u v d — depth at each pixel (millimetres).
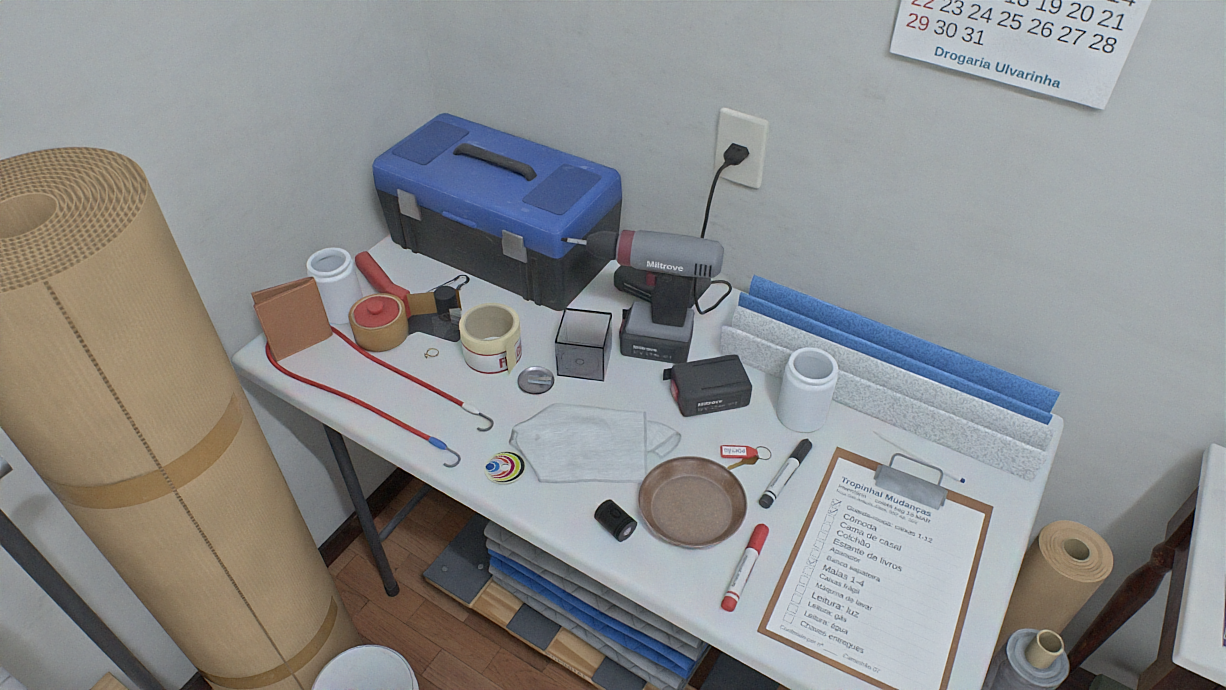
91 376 889
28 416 902
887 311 1367
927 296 1307
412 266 1526
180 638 1297
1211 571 1018
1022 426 1192
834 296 1408
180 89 1167
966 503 1160
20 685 1304
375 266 1456
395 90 1539
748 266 1471
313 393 1309
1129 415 1237
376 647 1514
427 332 1402
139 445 977
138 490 1016
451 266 1520
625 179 1502
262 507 1204
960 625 1032
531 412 1282
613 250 1234
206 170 1256
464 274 1510
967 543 1114
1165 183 1013
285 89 1325
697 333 1403
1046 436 1180
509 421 1269
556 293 1405
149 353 929
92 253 827
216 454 1076
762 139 1285
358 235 1604
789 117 1246
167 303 938
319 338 1382
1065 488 1388
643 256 1219
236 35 1210
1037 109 1044
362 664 1548
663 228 1526
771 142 1290
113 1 1038
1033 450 1150
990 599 1060
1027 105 1048
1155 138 988
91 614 1051
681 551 1112
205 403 1035
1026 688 1196
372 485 1972
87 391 897
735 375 1268
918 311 1333
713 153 1362
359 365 1351
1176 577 1180
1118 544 1398
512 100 1533
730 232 1446
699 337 1396
